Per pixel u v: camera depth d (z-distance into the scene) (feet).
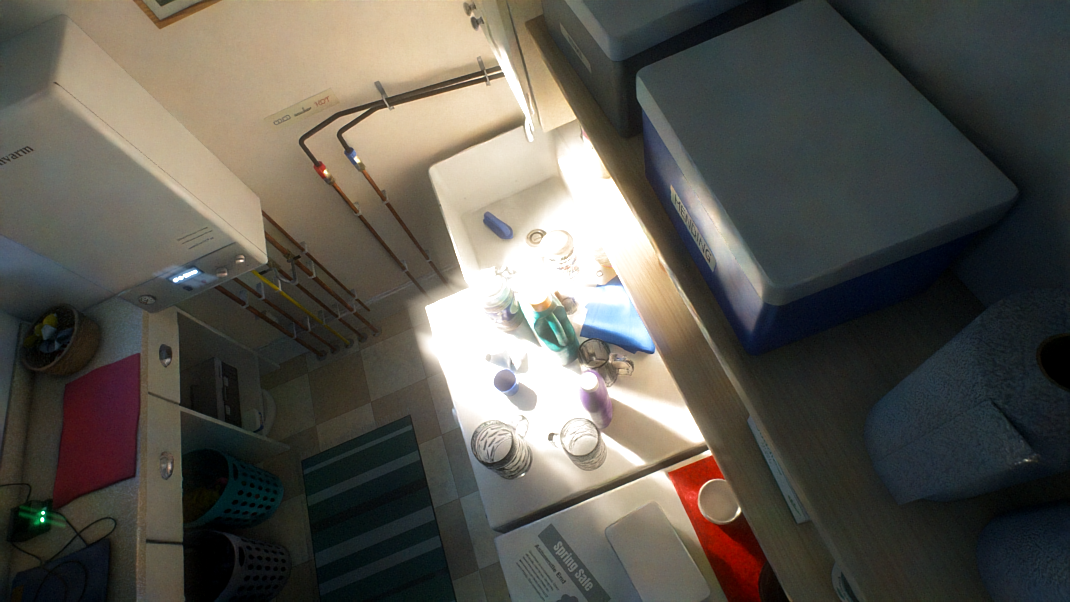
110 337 6.718
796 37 1.894
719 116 1.821
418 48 5.711
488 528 7.563
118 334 6.709
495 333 5.218
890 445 1.623
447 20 5.567
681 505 4.195
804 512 2.578
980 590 1.580
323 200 6.967
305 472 8.545
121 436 6.006
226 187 5.854
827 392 1.908
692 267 2.234
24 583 5.366
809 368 1.957
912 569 1.637
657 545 3.761
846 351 1.953
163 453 6.179
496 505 4.514
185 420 7.044
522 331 5.161
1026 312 1.184
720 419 3.083
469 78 6.049
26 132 4.113
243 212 5.994
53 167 4.399
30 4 4.342
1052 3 1.323
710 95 1.869
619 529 3.860
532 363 4.995
